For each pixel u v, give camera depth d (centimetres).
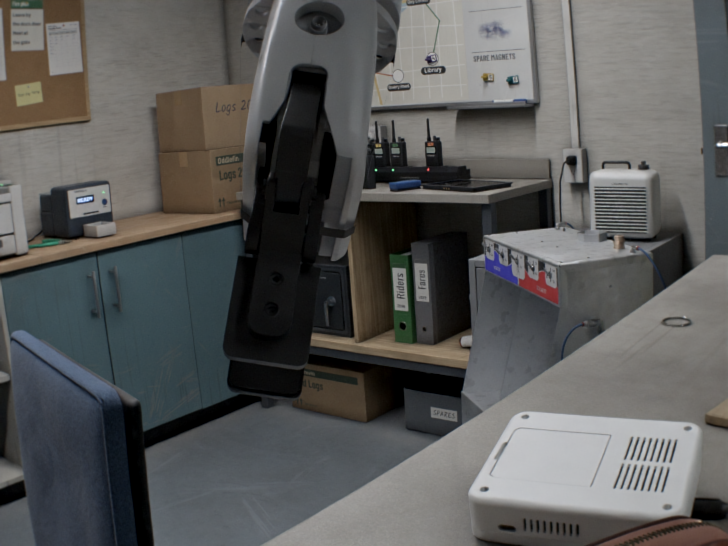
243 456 299.4
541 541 43.0
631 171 259.4
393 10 40.3
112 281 290.6
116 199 343.6
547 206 298.2
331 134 33.1
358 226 309.3
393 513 49.2
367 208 312.7
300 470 284.9
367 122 33.8
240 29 377.8
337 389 330.7
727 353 71.9
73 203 294.2
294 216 32.0
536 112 298.3
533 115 299.3
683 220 272.2
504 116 306.5
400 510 49.5
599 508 41.0
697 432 45.2
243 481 278.2
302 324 32.3
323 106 34.1
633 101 274.9
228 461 295.5
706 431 55.8
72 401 98.9
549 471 44.9
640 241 262.5
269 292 31.9
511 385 203.8
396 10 40.2
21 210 264.7
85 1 321.7
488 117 310.7
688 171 267.8
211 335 329.3
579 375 70.6
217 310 331.2
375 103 338.3
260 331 31.3
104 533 95.5
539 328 203.0
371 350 307.7
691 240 271.7
